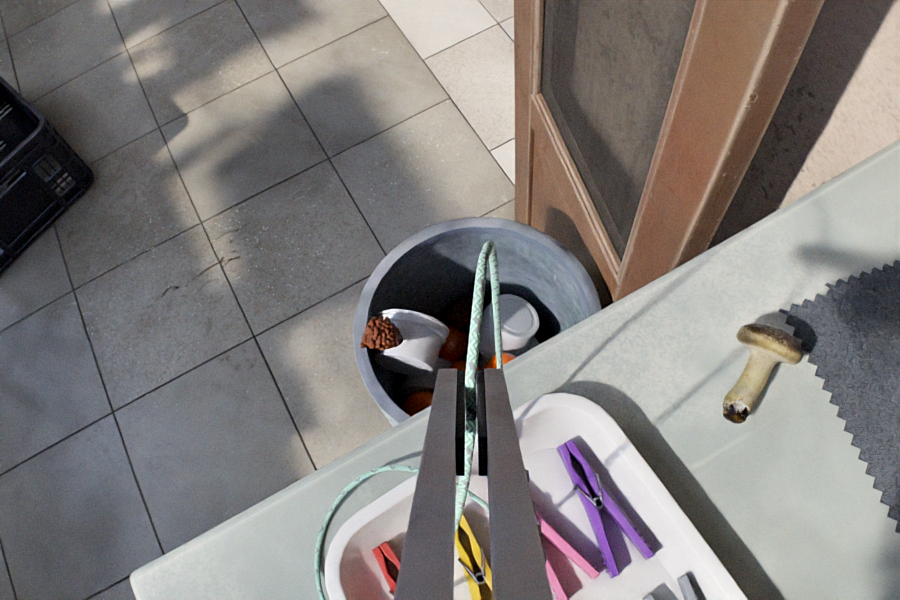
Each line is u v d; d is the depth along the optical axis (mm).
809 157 591
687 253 597
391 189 1434
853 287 409
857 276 417
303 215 1428
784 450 380
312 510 391
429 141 1475
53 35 1741
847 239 428
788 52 381
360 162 1469
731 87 426
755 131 449
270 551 384
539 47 835
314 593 373
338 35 1623
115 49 1686
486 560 360
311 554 382
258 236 1418
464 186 1421
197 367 1314
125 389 1308
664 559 359
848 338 400
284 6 1682
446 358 1064
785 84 409
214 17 1692
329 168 1470
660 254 639
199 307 1364
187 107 1578
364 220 1411
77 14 1764
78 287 1412
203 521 1193
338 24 1638
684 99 495
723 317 415
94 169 1533
